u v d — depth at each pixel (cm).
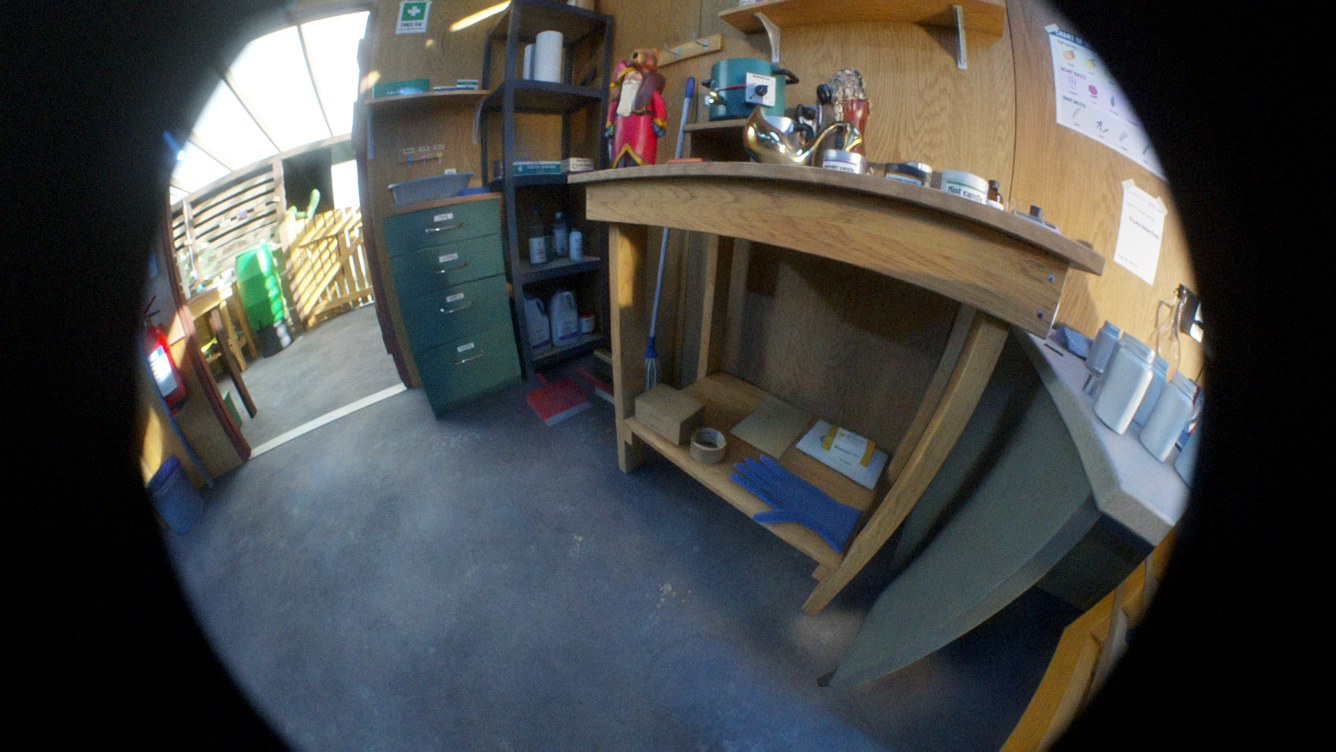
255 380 128.4
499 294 123.4
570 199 168.1
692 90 90.7
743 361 123.0
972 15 20.9
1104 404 11.9
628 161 55.6
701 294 126.7
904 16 34.8
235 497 52.3
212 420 50.9
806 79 65.6
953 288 26.1
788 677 50.7
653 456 115.7
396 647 44.1
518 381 151.4
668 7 78.5
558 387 148.3
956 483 48.7
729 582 74.4
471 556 73.4
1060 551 12.3
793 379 109.4
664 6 79.1
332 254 215.1
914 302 71.6
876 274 77.2
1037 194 36.2
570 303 183.5
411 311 98.4
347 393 131.8
